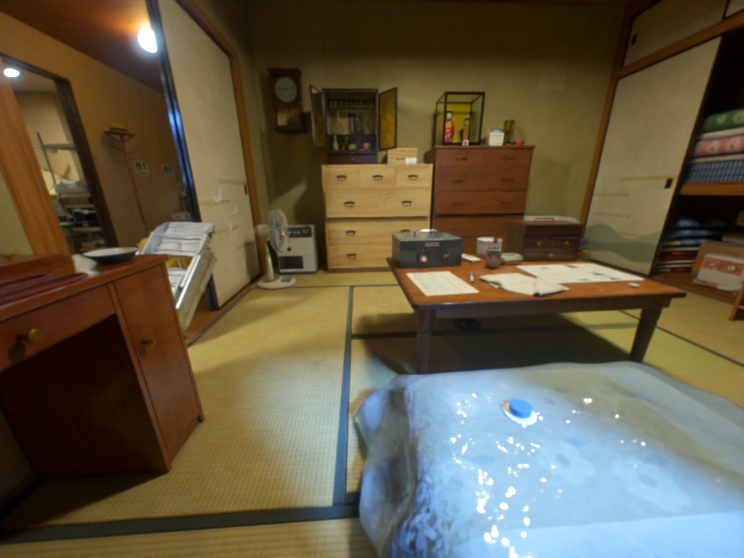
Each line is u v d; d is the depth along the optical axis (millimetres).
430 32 2657
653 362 1319
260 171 2798
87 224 3877
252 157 2592
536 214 3264
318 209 3096
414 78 2766
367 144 2608
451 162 2596
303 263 2801
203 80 1852
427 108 2854
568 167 3121
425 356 1089
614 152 2871
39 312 502
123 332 679
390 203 2625
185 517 716
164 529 683
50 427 749
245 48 2502
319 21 2579
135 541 661
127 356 698
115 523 697
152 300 777
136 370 714
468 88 2821
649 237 2551
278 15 2547
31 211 821
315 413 1038
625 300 1045
